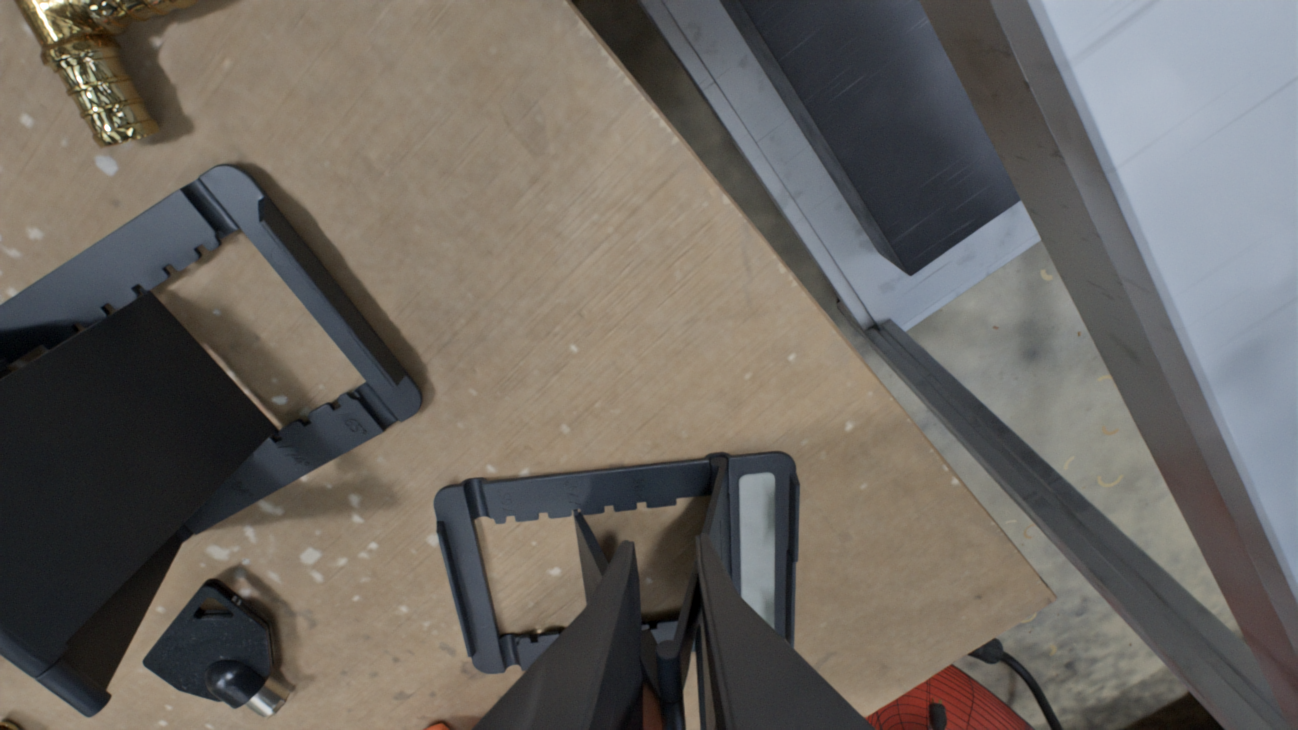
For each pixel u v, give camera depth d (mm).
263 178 158
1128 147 144
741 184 1018
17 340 164
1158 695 1563
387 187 160
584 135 158
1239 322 163
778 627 222
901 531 214
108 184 156
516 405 186
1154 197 149
